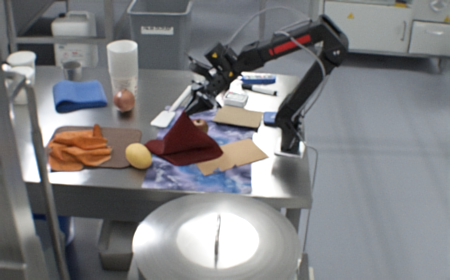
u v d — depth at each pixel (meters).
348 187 3.031
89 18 4.025
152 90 2.026
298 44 1.494
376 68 4.341
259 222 1.257
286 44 1.524
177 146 1.641
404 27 4.040
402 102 3.875
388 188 3.025
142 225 1.252
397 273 2.474
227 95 1.960
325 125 3.582
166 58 3.643
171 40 3.569
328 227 2.751
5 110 0.743
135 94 1.958
